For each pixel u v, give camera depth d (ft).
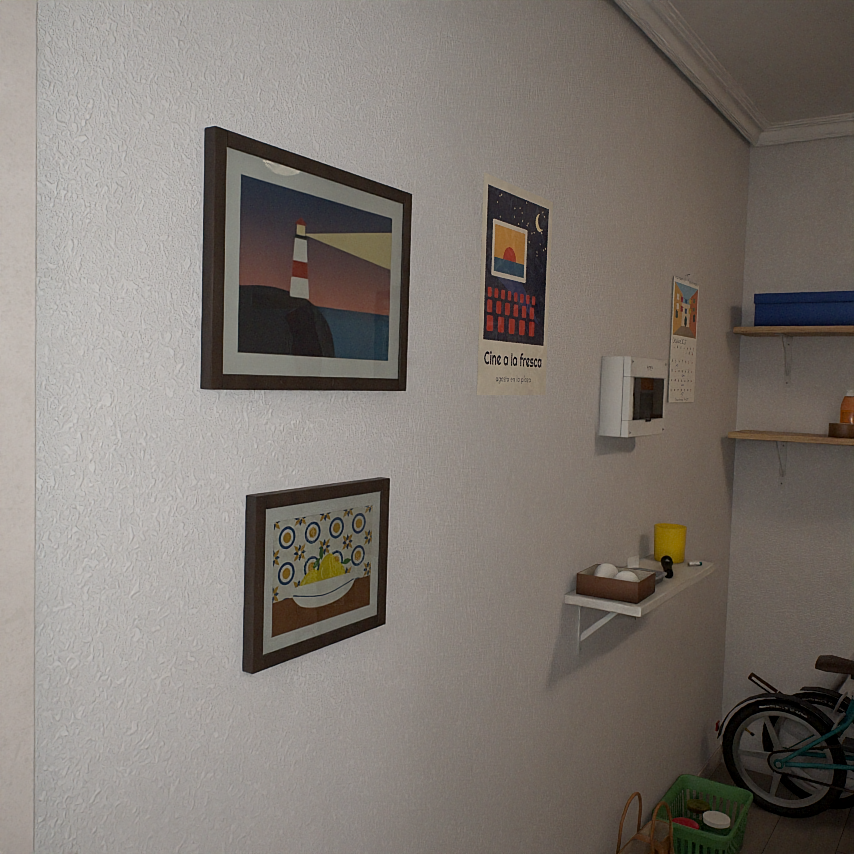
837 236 10.076
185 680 3.486
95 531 3.093
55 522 2.958
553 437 6.293
